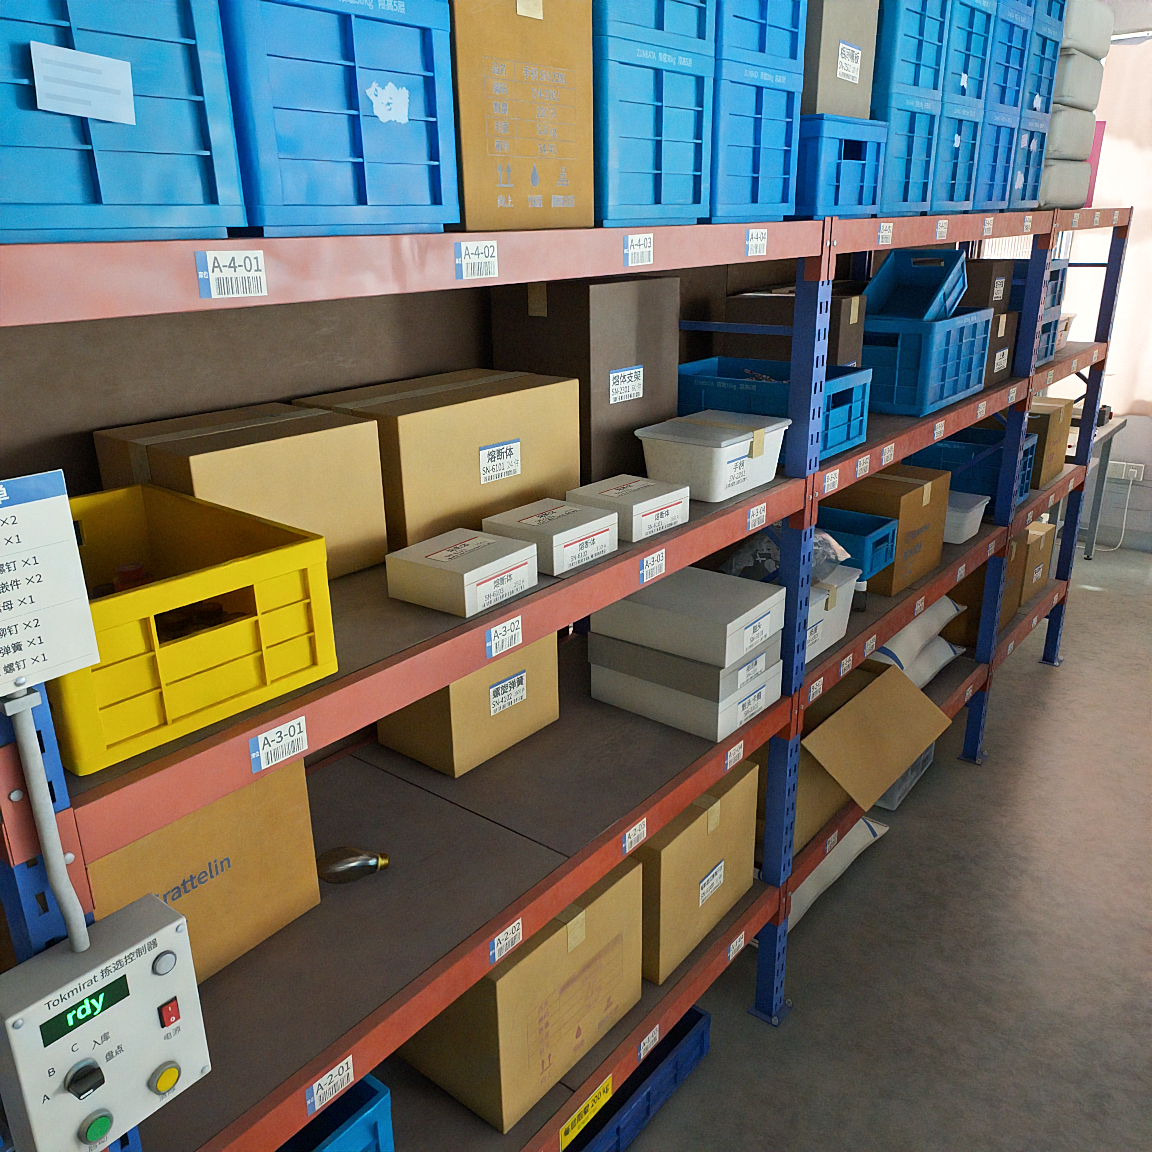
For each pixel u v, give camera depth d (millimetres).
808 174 1859
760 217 1744
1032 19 2561
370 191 1079
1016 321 3015
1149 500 5566
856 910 2800
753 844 2264
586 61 1307
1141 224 5082
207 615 1181
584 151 1338
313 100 1004
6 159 801
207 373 1573
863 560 2429
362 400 1617
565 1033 1784
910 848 3068
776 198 1763
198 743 1009
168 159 901
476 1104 1727
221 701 1041
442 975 1370
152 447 1308
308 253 973
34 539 797
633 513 1587
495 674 1869
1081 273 5341
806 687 2186
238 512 1189
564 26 1261
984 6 2296
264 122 955
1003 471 3205
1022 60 2580
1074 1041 2358
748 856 2255
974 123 2425
